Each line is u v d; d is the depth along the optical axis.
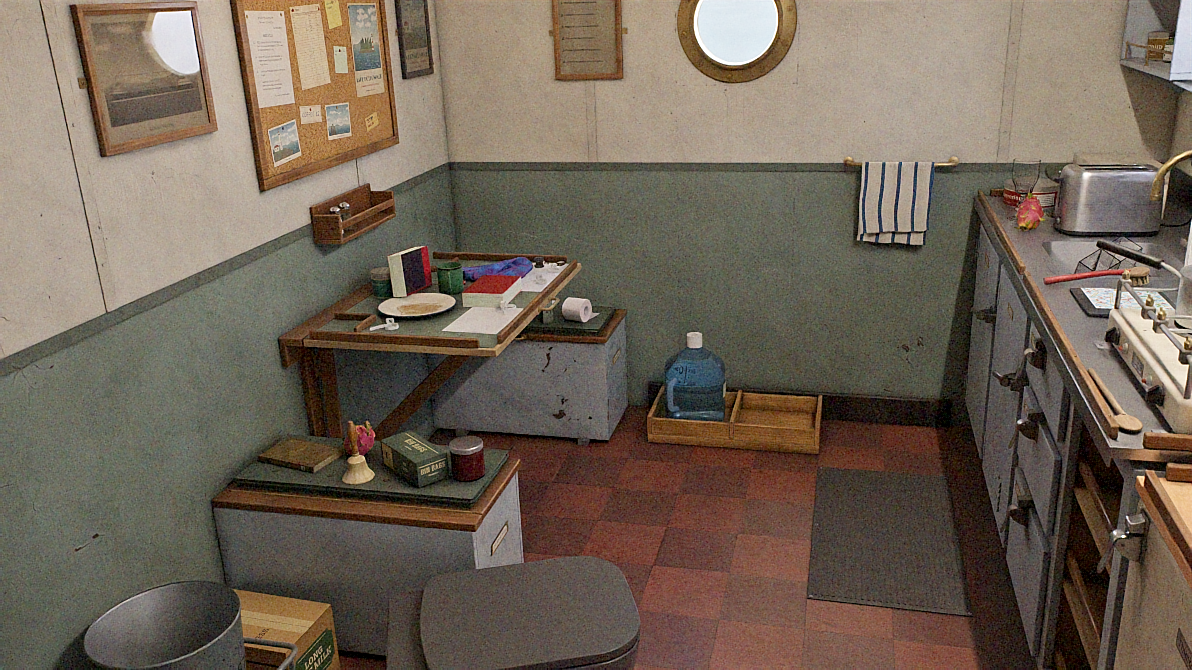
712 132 3.680
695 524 3.191
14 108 1.915
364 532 2.469
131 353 2.252
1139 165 2.938
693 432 3.720
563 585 2.154
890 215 3.555
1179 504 1.528
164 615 2.234
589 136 3.795
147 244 2.288
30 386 1.979
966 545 3.016
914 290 3.687
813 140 3.601
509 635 1.994
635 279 3.941
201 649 1.996
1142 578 1.573
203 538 2.537
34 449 1.996
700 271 3.865
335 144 3.073
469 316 2.946
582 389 3.719
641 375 4.070
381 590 2.515
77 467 2.109
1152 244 2.809
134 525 2.287
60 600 2.081
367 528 2.462
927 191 3.494
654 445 3.753
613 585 2.147
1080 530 2.166
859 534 3.089
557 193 3.904
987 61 3.379
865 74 3.486
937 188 3.551
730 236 3.790
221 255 2.558
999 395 2.928
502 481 2.581
